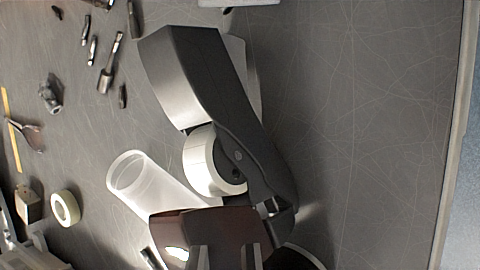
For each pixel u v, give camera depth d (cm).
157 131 44.6
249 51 34.2
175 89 29.4
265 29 32.6
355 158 30.6
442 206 27.5
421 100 26.3
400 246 30.0
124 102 46.8
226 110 30.3
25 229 81.8
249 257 18.9
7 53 64.9
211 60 30.1
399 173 28.7
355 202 31.6
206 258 19.6
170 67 28.8
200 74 29.1
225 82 30.8
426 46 25.2
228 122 30.2
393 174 29.0
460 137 27.2
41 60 57.6
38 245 73.0
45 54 56.4
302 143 33.3
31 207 70.2
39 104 61.6
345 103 30.0
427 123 26.5
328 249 34.4
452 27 23.9
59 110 57.1
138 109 45.7
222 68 30.8
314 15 29.6
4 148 77.0
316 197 33.8
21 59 62.0
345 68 29.2
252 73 34.6
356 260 32.9
